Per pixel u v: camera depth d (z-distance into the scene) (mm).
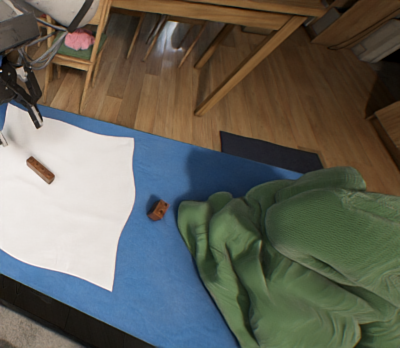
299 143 1443
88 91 1777
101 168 347
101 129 394
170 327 235
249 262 220
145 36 2239
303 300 195
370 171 1315
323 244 166
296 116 1578
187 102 1682
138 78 1858
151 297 250
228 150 1408
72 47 1312
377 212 164
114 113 1631
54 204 314
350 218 157
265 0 969
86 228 295
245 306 217
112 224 296
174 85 1798
